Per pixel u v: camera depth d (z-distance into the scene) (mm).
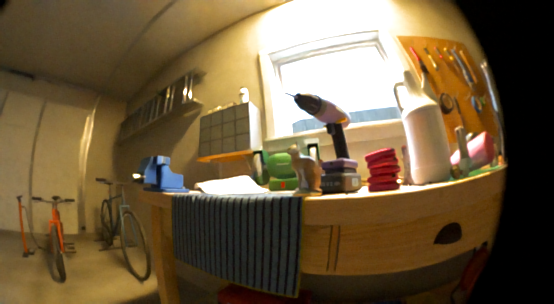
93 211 2118
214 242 352
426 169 174
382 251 198
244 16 1255
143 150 1969
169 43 1578
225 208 350
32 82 1109
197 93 1467
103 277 956
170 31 1394
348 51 809
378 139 619
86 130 2099
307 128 1979
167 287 544
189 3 1062
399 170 205
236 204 338
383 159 217
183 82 1520
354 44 755
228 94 1236
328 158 775
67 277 700
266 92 1024
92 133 2234
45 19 473
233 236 328
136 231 1895
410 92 213
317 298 647
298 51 983
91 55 1405
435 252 109
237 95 1183
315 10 849
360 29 639
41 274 505
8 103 731
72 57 1279
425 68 367
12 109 831
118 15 986
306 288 703
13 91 775
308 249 291
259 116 1017
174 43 1591
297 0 945
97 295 685
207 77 1422
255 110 976
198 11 1173
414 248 151
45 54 938
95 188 2217
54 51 999
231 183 598
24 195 1055
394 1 394
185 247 408
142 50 1607
